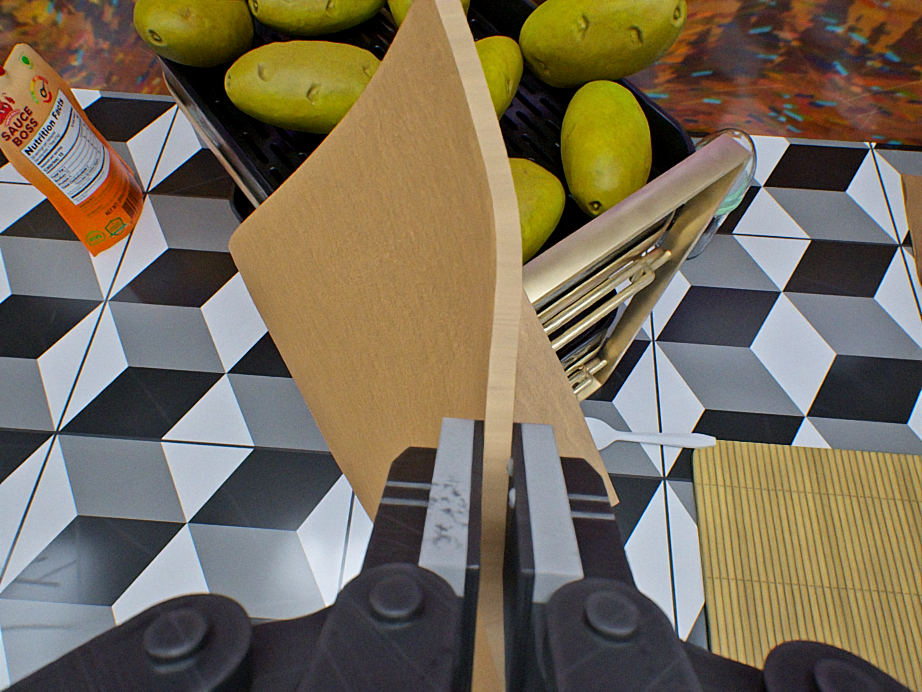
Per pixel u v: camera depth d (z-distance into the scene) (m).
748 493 0.561
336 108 0.368
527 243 0.323
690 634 0.513
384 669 0.051
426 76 0.099
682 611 0.520
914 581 0.531
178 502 0.552
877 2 0.599
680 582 0.530
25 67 0.536
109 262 0.662
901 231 0.700
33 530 0.539
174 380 0.603
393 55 0.108
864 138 0.754
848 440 0.590
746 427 0.593
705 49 0.658
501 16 0.454
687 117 0.743
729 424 0.594
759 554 0.538
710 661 0.059
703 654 0.060
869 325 0.646
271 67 0.354
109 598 0.516
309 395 0.220
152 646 0.050
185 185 0.710
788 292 0.662
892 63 0.658
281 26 0.413
